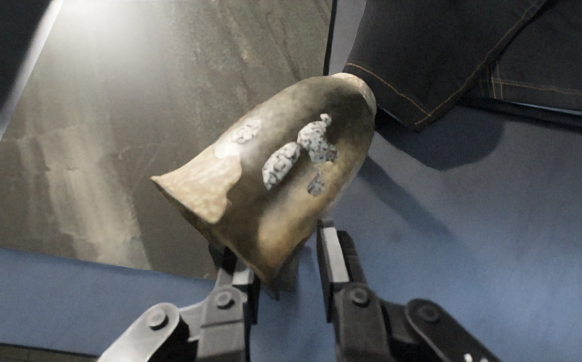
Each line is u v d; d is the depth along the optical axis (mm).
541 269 188
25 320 151
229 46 203
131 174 173
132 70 190
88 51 191
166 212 170
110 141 177
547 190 203
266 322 163
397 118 190
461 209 193
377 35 192
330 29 218
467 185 198
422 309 79
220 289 90
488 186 199
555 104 215
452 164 201
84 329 153
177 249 166
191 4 208
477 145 206
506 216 195
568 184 206
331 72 209
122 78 188
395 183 193
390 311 86
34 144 172
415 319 78
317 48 210
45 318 152
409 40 191
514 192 200
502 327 176
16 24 193
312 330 165
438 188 195
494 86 213
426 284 178
